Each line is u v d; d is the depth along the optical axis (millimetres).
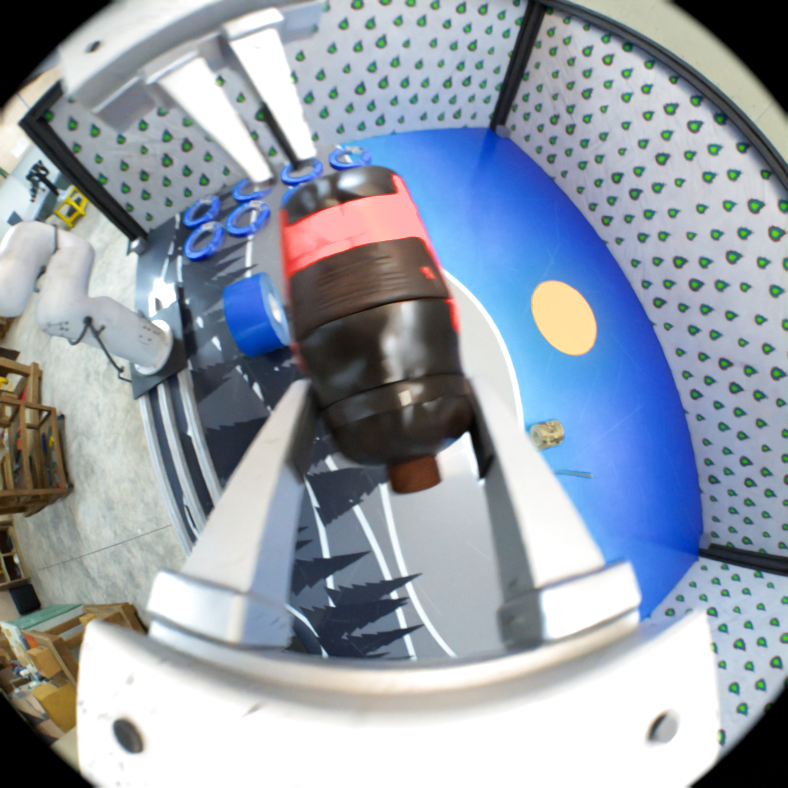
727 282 280
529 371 523
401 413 68
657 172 311
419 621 439
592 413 514
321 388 79
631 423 514
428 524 472
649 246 458
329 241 73
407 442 70
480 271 555
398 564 459
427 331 72
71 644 428
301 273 75
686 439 514
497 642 431
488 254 564
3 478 802
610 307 560
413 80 448
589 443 504
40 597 896
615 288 572
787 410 182
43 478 1061
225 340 513
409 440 70
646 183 359
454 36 298
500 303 544
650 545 467
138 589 1149
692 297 397
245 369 505
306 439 82
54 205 1665
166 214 549
